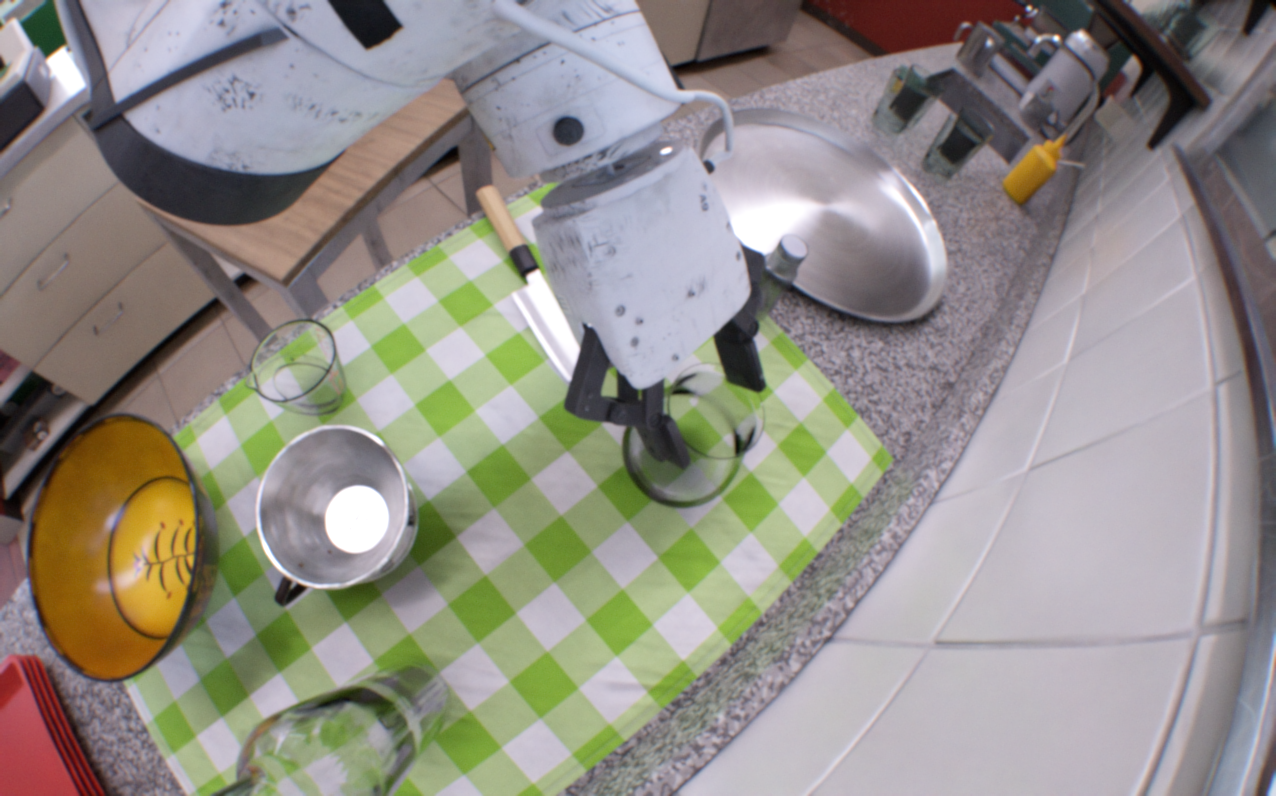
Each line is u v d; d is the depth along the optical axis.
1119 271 0.243
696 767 0.277
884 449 0.421
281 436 0.401
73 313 0.958
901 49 2.060
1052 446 0.223
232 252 0.479
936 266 0.492
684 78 1.921
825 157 0.544
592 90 0.152
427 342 0.432
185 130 0.099
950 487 0.327
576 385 0.248
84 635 0.275
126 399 1.348
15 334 0.826
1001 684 0.138
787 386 0.434
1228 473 0.068
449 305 0.444
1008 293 0.493
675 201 0.206
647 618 0.371
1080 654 0.108
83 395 1.169
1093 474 0.166
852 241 0.498
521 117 0.164
